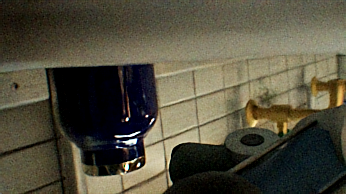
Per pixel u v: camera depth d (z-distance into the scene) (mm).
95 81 319
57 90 329
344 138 142
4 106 499
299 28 97
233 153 206
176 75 793
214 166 206
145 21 108
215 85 899
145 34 108
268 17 98
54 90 332
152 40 108
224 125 927
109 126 325
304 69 1290
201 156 208
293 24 97
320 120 155
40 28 118
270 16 98
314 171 139
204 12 103
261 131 221
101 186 647
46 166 570
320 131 148
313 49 99
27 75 522
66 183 596
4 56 126
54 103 336
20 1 119
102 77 319
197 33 104
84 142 333
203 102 863
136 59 113
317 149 143
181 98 805
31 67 128
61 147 589
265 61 1084
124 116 328
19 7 120
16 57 125
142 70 337
